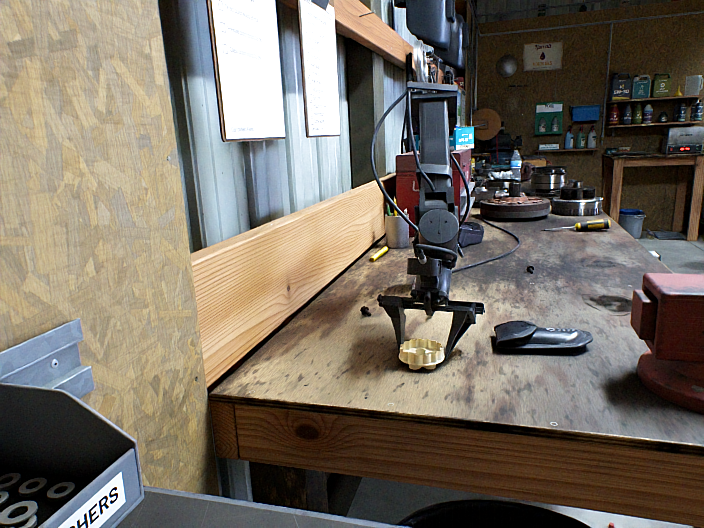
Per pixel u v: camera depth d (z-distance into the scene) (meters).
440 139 0.944
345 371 0.795
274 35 0.909
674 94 5.622
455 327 0.811
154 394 0.632
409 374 0.776
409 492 1.912
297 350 0.881
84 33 0.517
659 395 0.687
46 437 0.366
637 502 0.615
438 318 1.001
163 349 0.646
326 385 0.753
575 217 2.014
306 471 0.765
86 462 0.362
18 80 0.450
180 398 0.683
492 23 6.114
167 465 0.661
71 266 0.507
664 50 5.738
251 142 1.154
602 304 1.039
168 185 0.647
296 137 1.392
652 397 0.685
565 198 2.074
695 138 5.439
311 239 1.128
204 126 0.970
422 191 0.909
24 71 0.455
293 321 1.021
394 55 1.894
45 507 0.339
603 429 0.618
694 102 5.695
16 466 0.382
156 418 0.637
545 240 1.637
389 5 2.419
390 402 0.698
